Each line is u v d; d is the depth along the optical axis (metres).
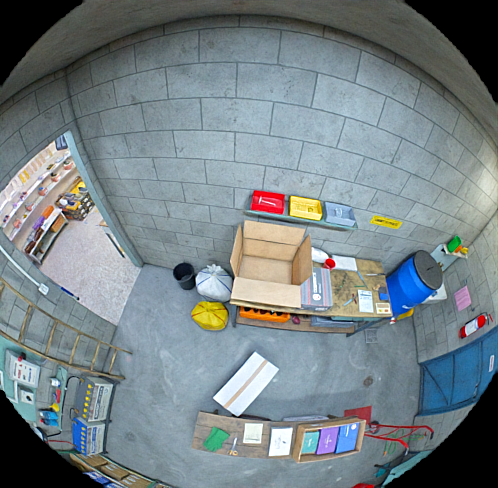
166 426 1.290
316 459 0.765
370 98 0.723
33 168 2.029
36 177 2.168
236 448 0.976
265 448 0.978
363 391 1.556
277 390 1.661
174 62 0.729
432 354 1.430
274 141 1.061
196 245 2.018
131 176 1.405
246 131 1.038
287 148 1.082
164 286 2.392
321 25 0.482
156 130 1.079
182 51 0.678
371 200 1.235
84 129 1.052
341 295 1.514
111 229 1.916
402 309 1.525
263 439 1.043
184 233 1.890
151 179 1.411
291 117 0.928
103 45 0.548
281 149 1.094
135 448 0.989
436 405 0.865
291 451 0.940
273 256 1.680
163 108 0.958
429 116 0.640
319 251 1.686
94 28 0.243
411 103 0.641
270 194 1.355
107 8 0.139
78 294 2.137
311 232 1.604
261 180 1.295
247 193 1.400
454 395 0.661
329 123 0.906
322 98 0.805
